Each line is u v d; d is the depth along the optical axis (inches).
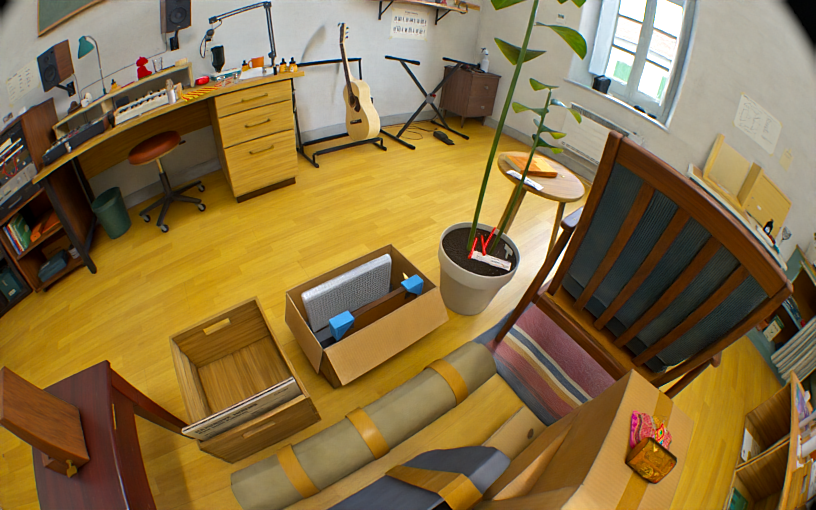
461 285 42.26
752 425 26.18
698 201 13.69
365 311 34.11
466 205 70.74
